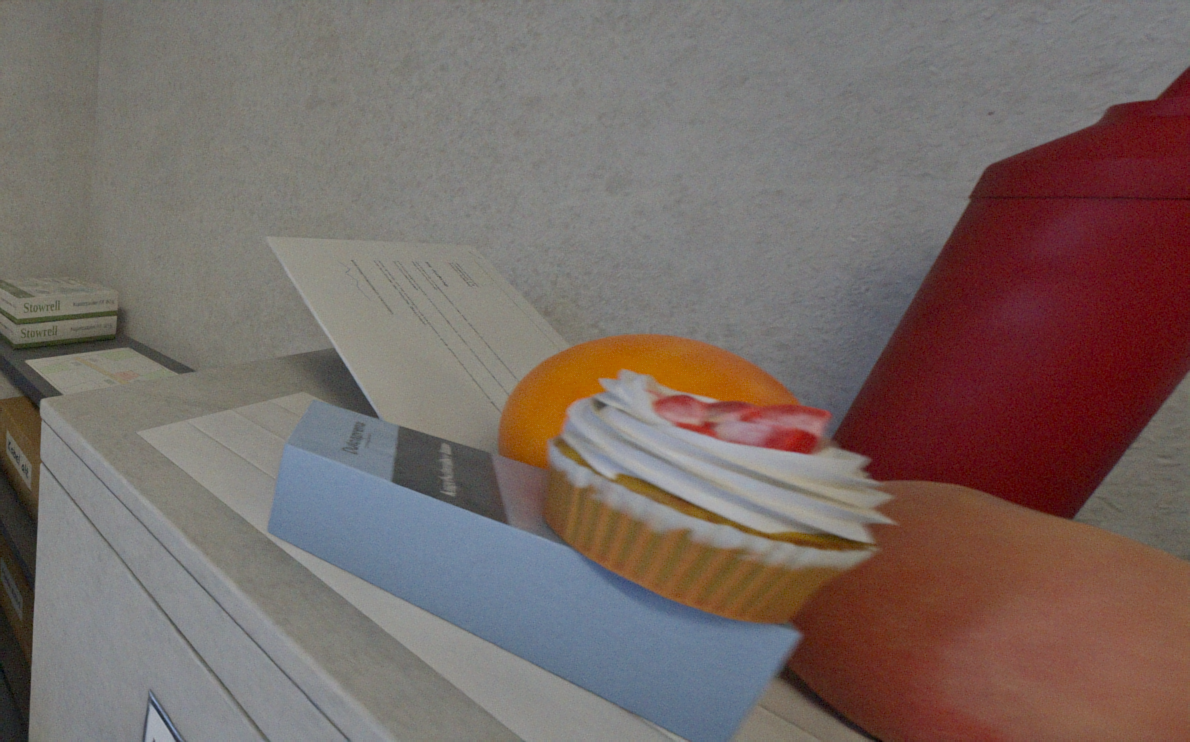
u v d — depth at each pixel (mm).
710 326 428
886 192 352
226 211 917
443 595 193
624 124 462
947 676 137
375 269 414
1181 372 235
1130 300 235
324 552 222
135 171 1161
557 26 497
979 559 135
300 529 228
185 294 1040
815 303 381
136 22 1108
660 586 145
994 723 132
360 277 400
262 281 856
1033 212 254
